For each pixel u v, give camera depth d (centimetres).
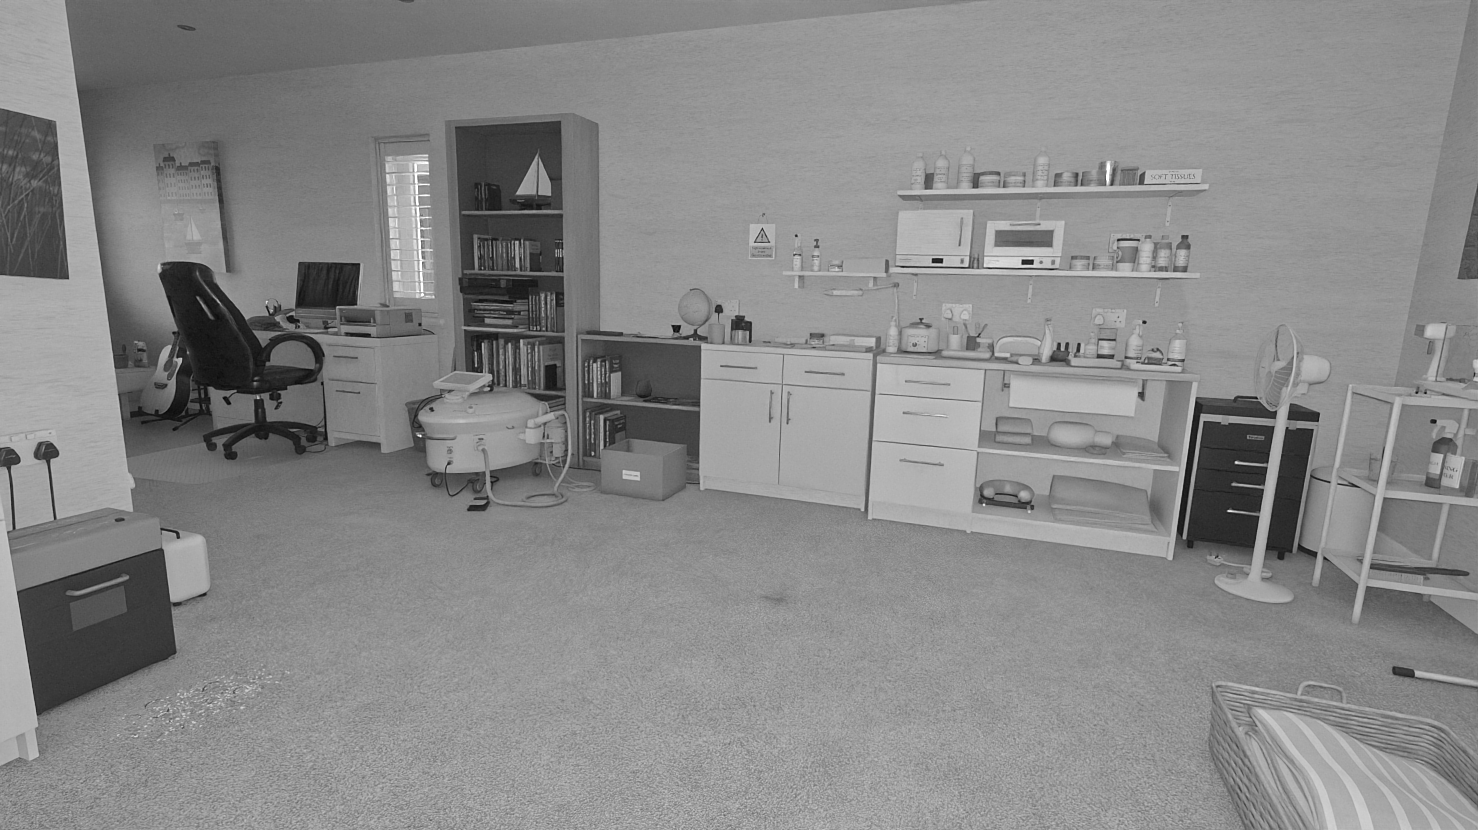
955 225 335.6
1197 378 289.4
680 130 406.2
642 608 246.9
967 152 343.3
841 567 288.0
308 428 471.2
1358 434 321.1
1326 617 255.1
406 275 517.0
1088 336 351.8
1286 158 314.0
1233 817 155.6
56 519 199.6
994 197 346.9
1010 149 350.3
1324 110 307.0
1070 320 353.4
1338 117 305.8
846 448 357.7
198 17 397.6
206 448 452.3
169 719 179.4
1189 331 336.9
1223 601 266.0
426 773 162.2
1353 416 320.7
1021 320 361.0
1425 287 297.7
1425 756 165.5
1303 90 308.3
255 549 290.5
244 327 410.8
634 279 431.1
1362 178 306.3
